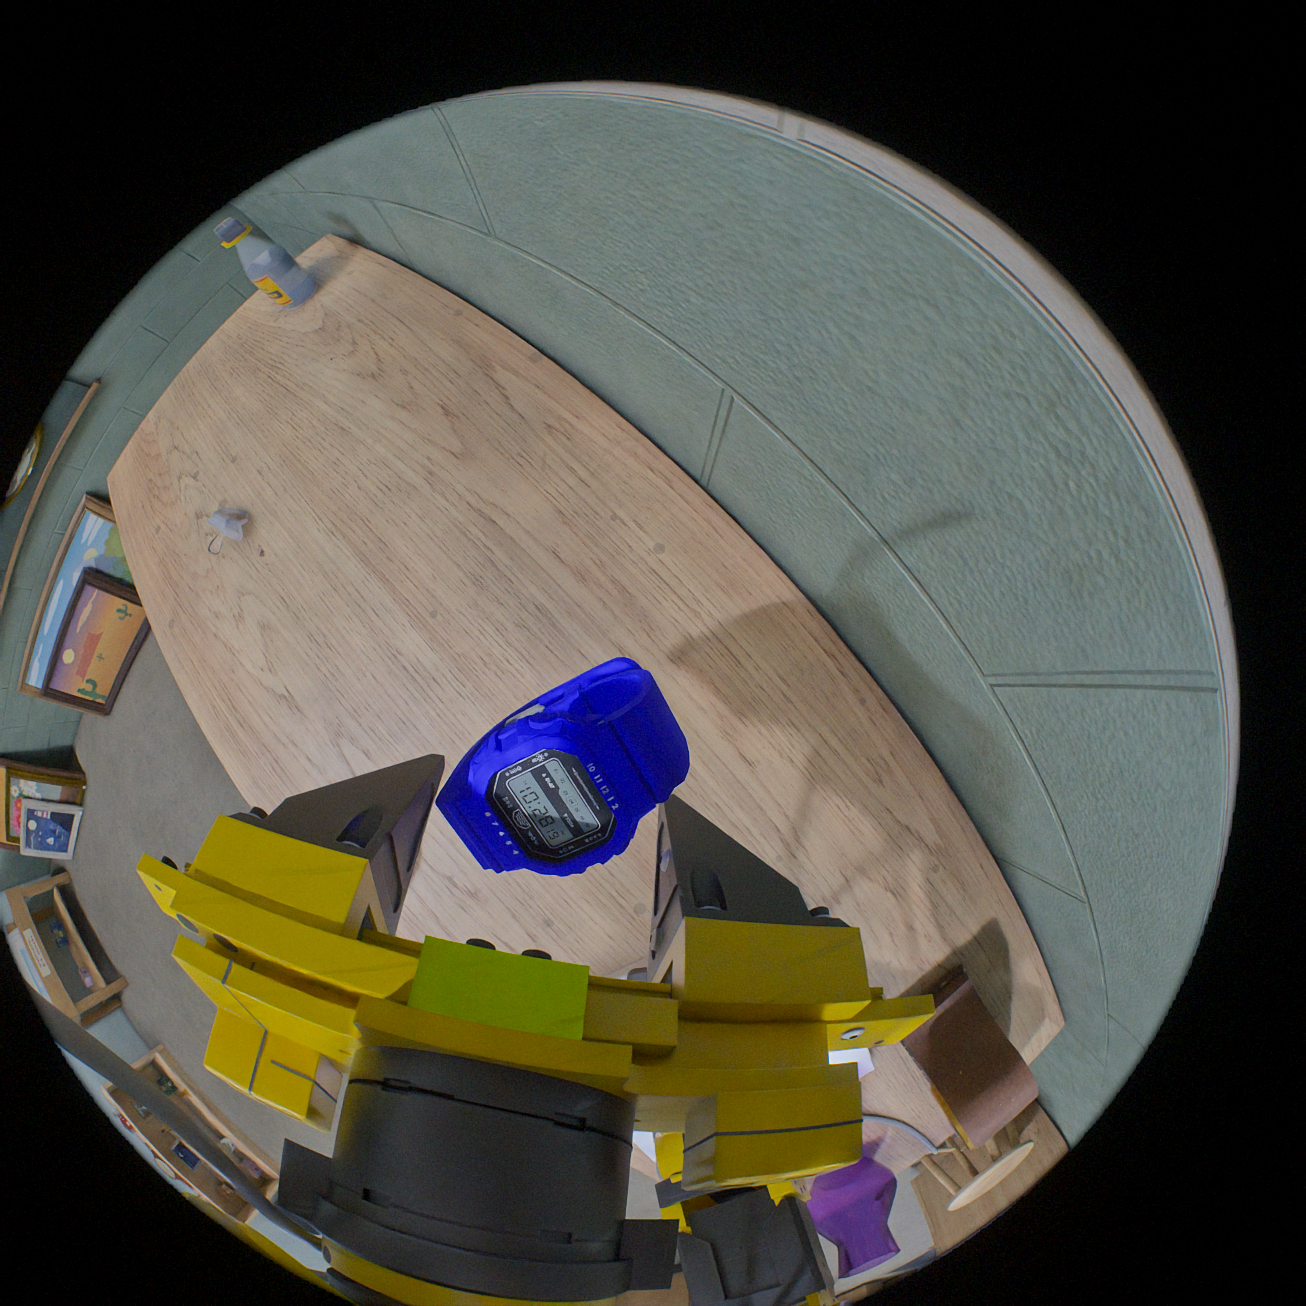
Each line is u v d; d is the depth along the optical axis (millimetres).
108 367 523
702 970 107
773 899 129
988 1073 320
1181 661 88
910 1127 424
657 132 89
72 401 444
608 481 424
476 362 426
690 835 155
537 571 431
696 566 423
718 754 428
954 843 417
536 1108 74
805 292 147
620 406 417
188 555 453
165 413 452
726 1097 81
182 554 454
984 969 418
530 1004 85
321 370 435
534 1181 63
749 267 156
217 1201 840
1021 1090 278
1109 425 69
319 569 442
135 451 458
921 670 334
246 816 118
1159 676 108
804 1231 169
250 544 447
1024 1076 285
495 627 434
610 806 148
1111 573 114
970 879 417
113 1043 1236
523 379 424
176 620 457
